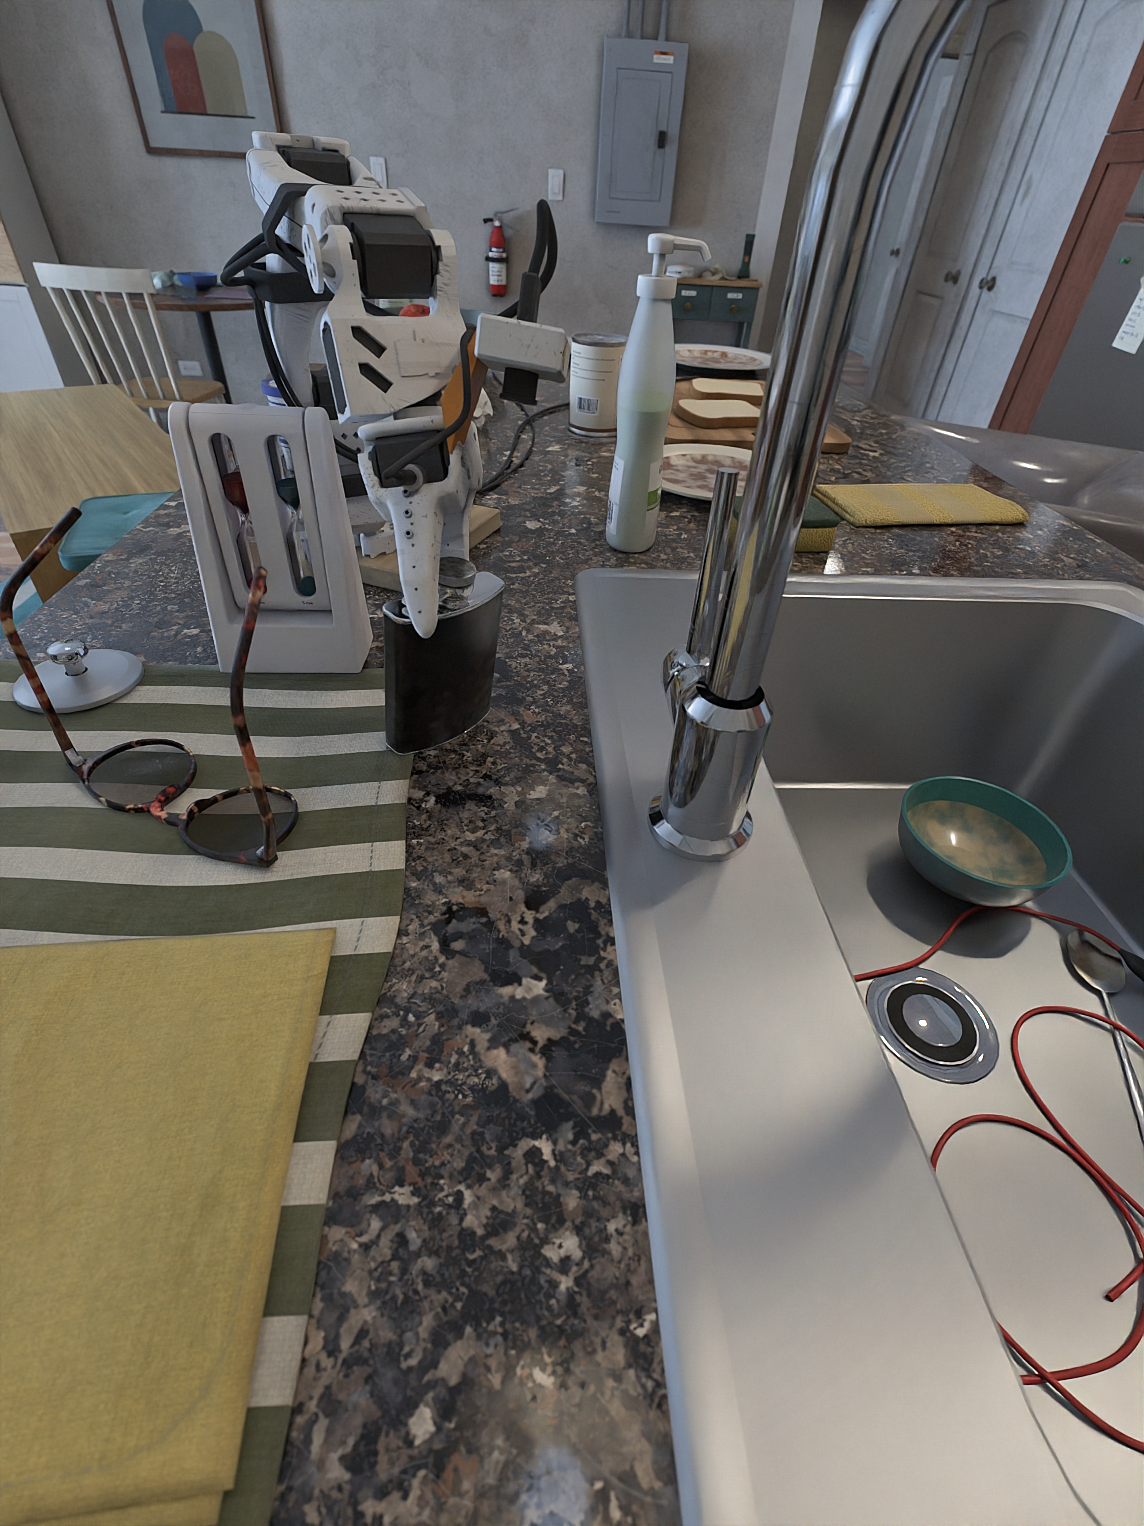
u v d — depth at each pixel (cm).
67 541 116.1
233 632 41.9
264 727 39.4
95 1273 19.4
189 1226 20.3
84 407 220.6
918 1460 17.5
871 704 63.9
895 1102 24.5
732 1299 19.9
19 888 29.9
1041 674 62.7
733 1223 21.4
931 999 50.4
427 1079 24.6
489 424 93.9
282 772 36.6
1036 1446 17.8
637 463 57.5
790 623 58.5
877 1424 18.0
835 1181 22.4
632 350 53.4
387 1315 19.4
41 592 152.3
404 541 30.5
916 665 61.6
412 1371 18.5
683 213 334.2
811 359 20.8
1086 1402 33.8
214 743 38.2
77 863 31.1
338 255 28.7
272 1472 16.7
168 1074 23.8
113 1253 19.7
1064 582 60.9
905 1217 21.7
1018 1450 17.7
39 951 27.4
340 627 42.3
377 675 44.0
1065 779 63.3
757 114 312.7
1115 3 285.8
